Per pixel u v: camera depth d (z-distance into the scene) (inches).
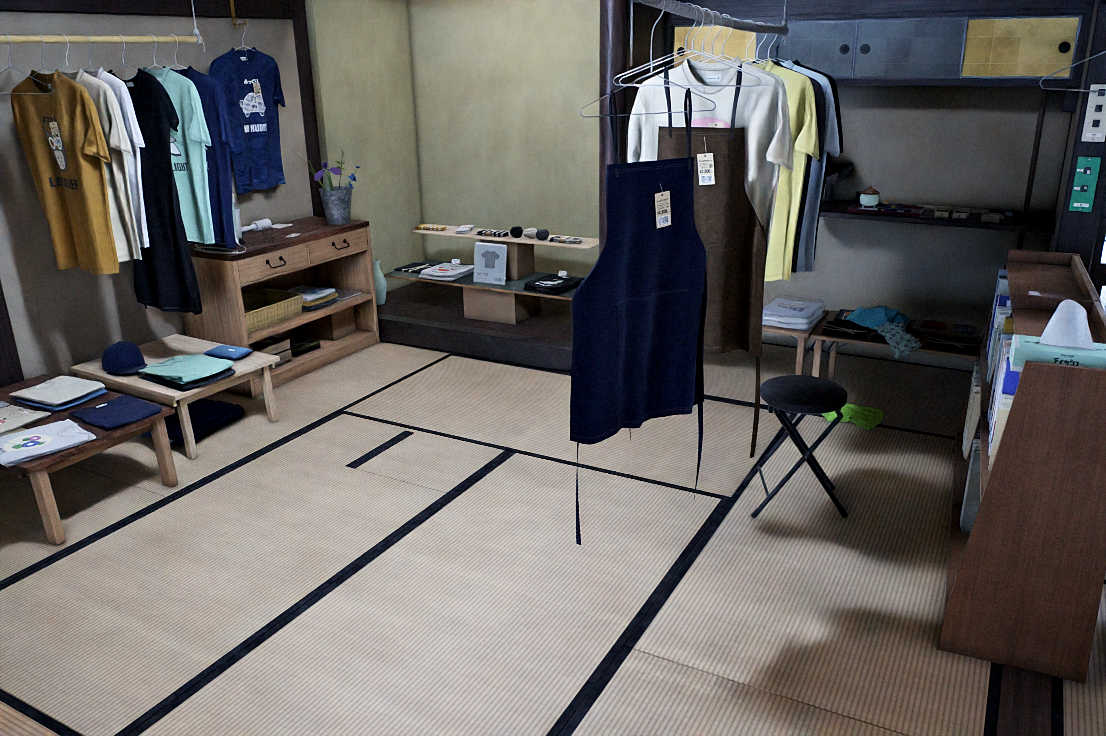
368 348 196.41
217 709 87.05
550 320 196.41
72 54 143.61
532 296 198.66
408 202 225.14
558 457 141.25
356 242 188.14
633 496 128.30
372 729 84.21
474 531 119.54
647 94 99.12
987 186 164.29
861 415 153.98
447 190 224.77
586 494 129.14
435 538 117.95
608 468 137.18
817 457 139.57
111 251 127.11
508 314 193.51
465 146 217.96
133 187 129.88
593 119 199.04
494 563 111.86
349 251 186.61
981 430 104.27
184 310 143.81
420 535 118.75
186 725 84.95
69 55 143.18
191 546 116.83
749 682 89.69
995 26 143.13
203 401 161.48
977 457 105.37
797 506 124.56
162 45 158.19
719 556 112.50
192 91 133.05
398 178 220.08
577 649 95.27
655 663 92.82
